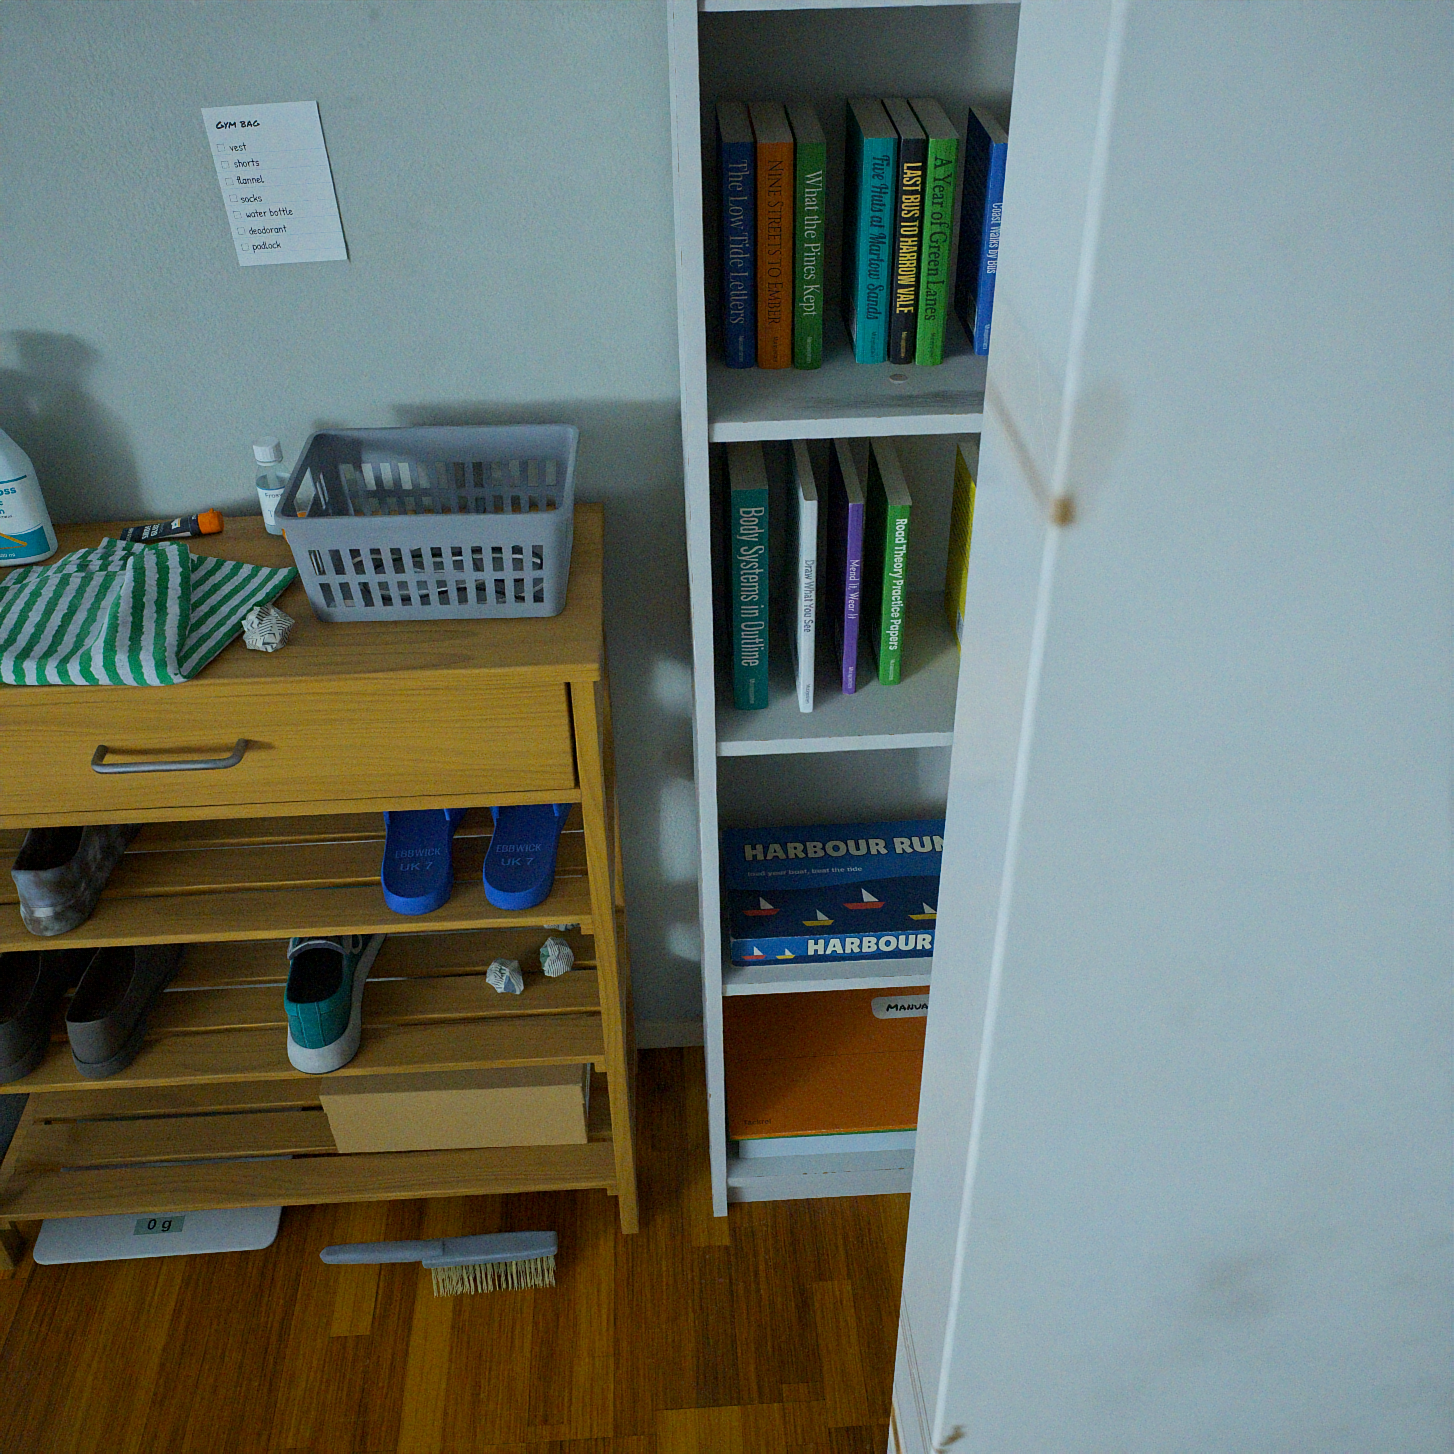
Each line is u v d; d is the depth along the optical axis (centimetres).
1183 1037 24.6
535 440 152.3
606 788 179.0
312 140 141.5
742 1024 201.8
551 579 142.3
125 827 168.7
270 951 187.1
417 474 153.9
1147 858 22.2
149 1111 196.7
